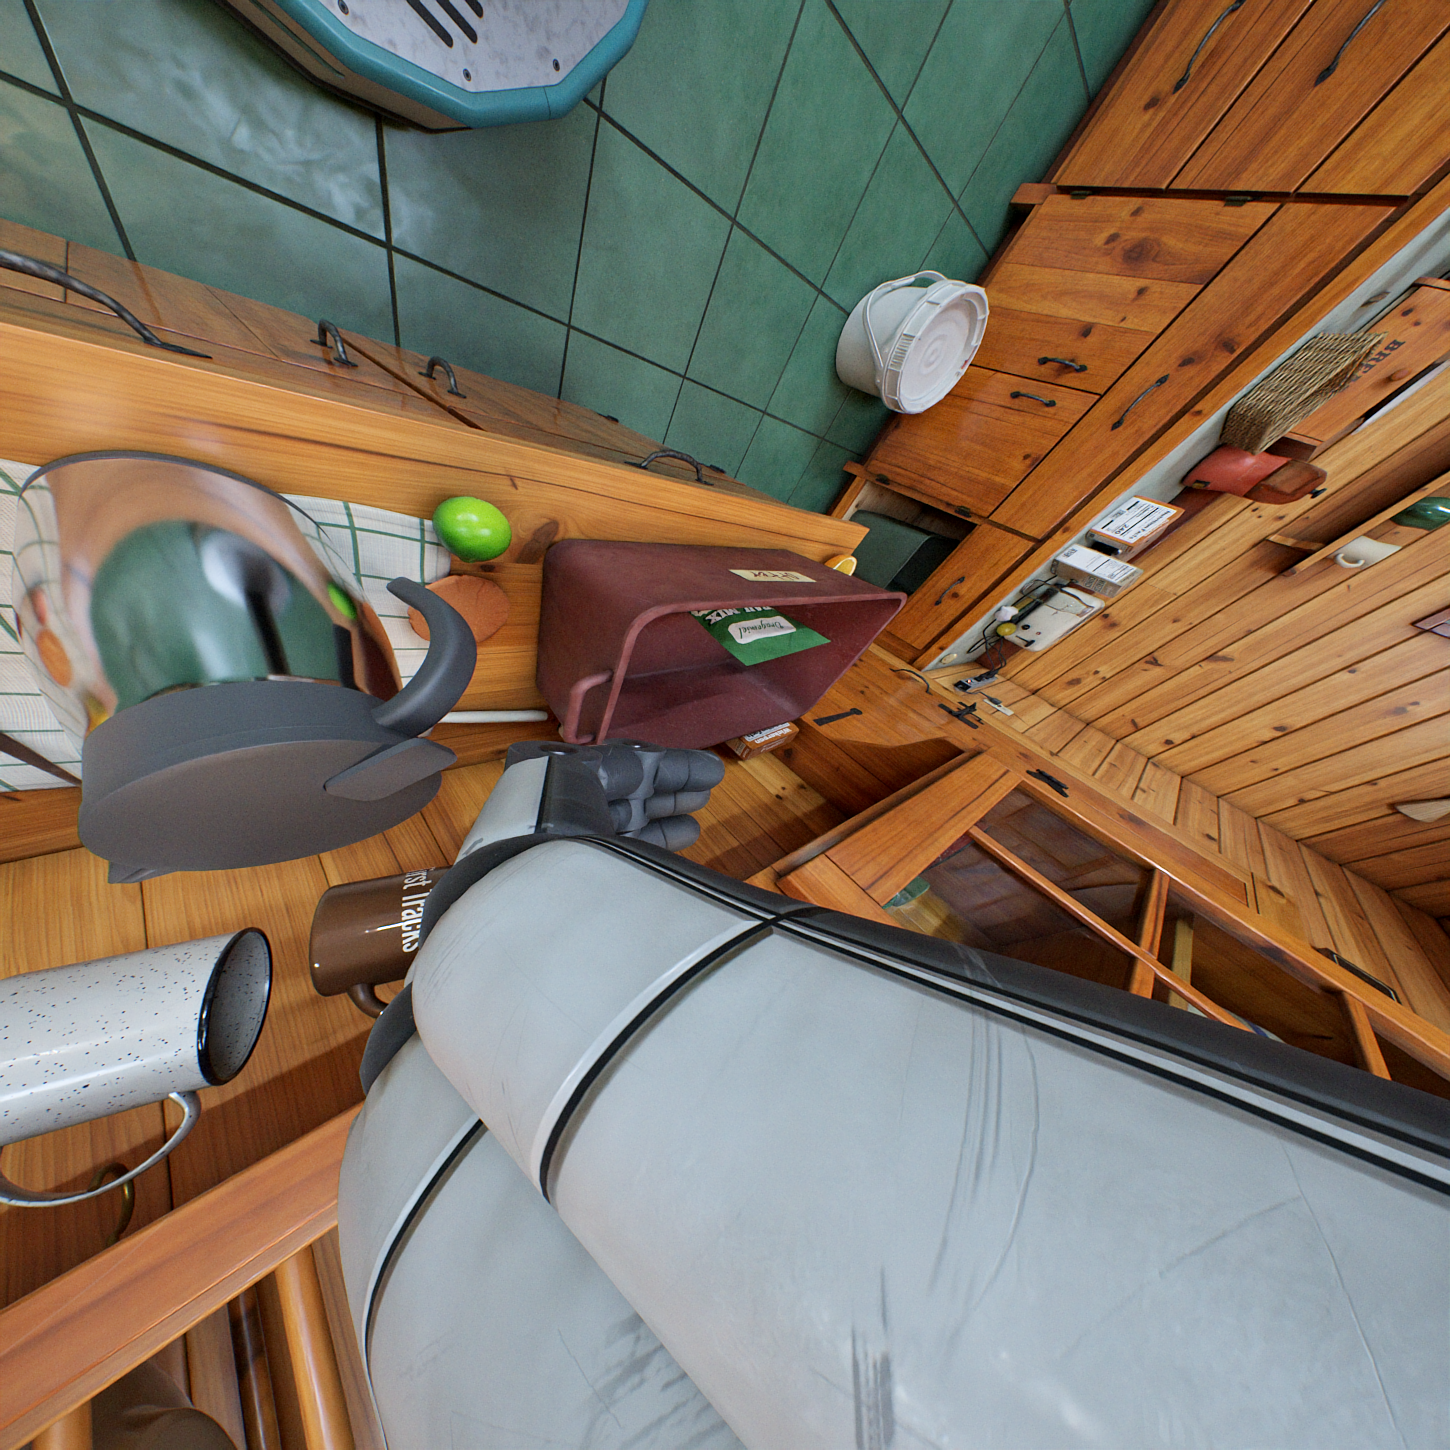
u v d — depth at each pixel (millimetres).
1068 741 1630
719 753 872
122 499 201
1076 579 1380
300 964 412
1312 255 890
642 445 731
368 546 339
